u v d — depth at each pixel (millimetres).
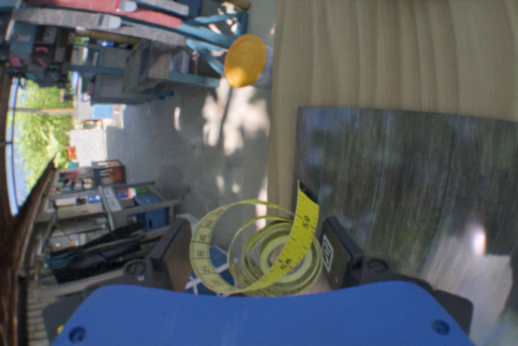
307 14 170
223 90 1489
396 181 132
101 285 50
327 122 164
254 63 900
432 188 115
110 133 5373
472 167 96
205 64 1636
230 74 1006
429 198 116
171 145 2113
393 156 133
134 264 65
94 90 1632
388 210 136
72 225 1906
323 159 169
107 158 6274
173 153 2089
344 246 83
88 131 6282
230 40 1213
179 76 1235
